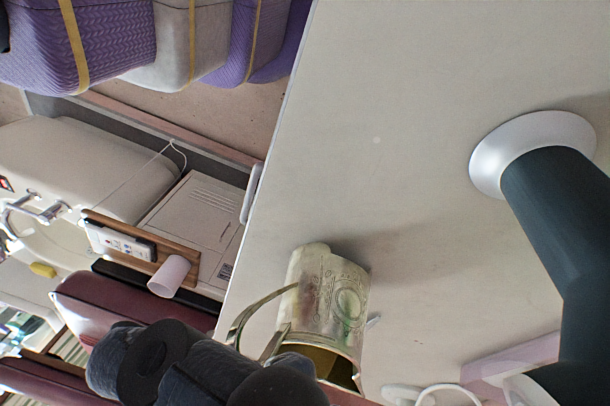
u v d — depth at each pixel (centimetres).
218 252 97.7
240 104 109.5
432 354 29.7
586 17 10.4
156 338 6.2
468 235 18.3
